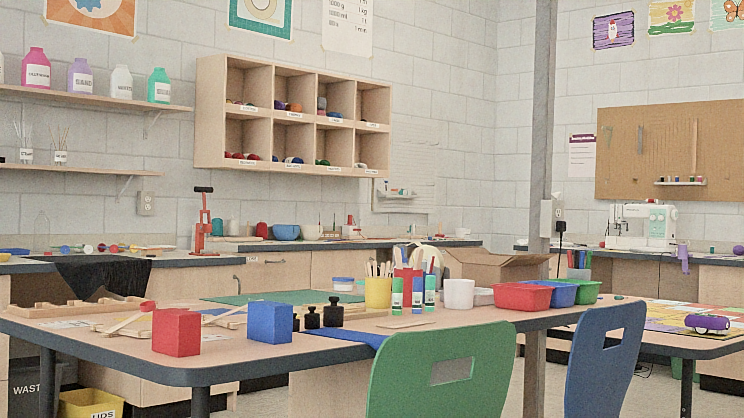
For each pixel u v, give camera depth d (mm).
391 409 1284
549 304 2072
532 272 2413
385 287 2002
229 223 4228
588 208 5577
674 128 5133
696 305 3320
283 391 4160
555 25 2545
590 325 1658
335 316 1677
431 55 5568
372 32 5139
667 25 5202
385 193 5150
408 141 5297
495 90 6137
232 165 4076
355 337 1550
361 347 1490
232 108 4064
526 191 5924
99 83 3813
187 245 4192
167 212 4100
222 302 2010
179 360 1291
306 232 4556
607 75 5491
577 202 5636
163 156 4074
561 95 5733
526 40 5940
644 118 5271
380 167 4956
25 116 3567
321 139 4839
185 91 4155
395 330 1666
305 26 4730
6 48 3499
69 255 3433
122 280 3197
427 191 5531
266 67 4276
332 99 4814
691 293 5007
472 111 5925
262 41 4505
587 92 5593
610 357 1762
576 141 5645
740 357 4296
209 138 4100
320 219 4864
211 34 4259
